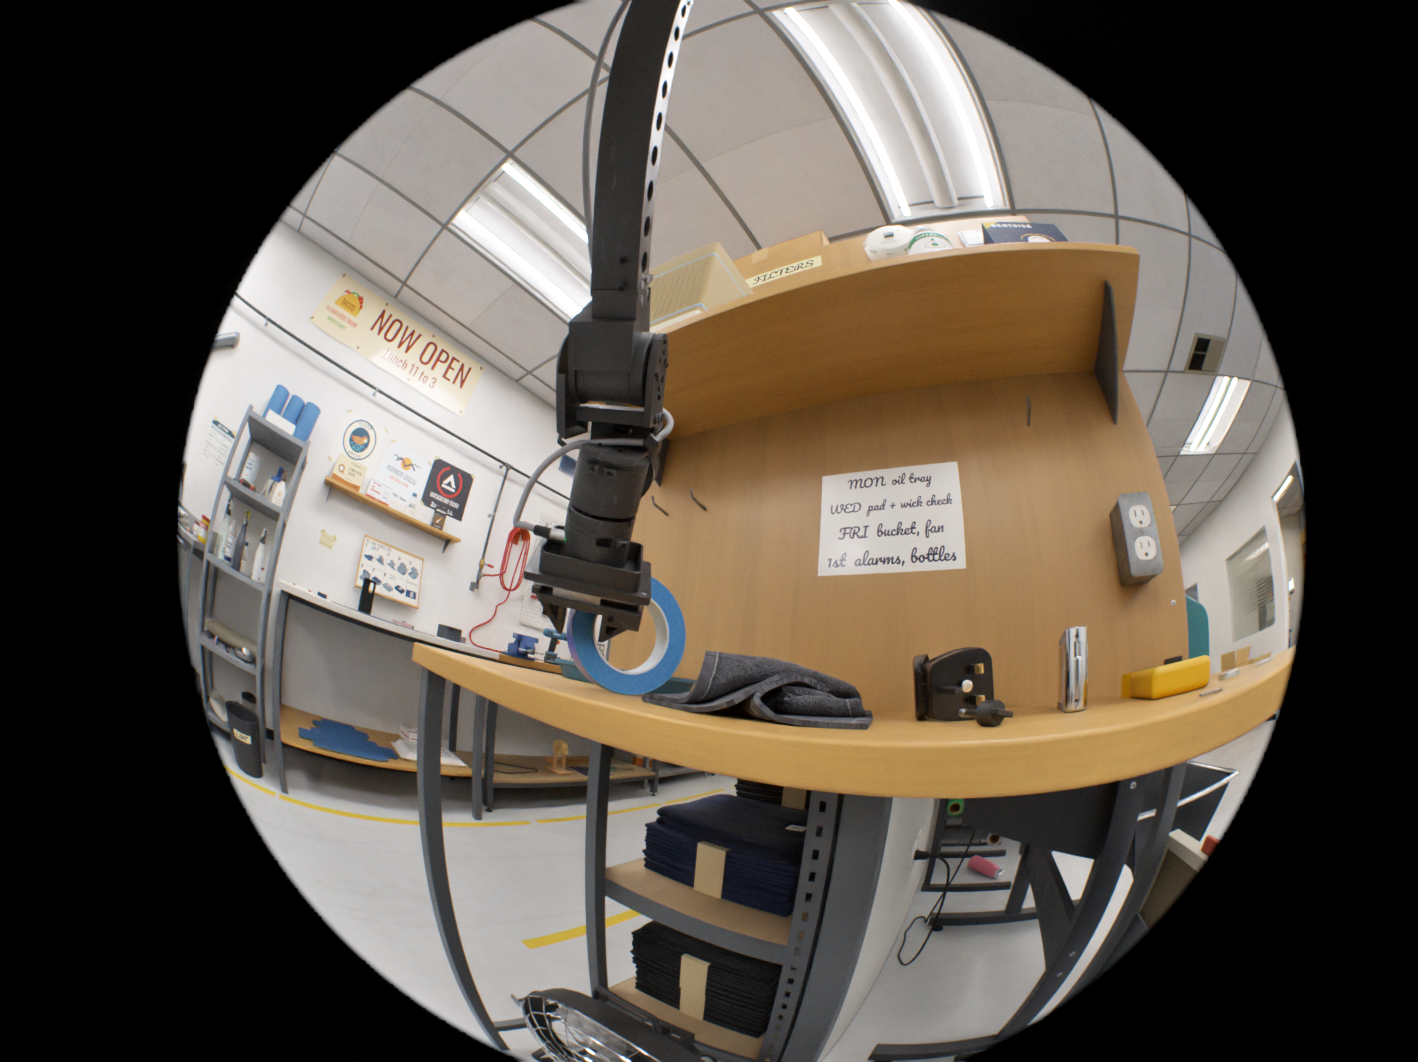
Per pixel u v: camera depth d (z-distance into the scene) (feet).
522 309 6.692
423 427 6.784
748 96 2.947
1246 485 6.038
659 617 1.424
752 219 4.977
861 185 4.138
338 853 1.812
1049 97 1.428
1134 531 1.108
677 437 2.675
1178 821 1.115
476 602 7.806
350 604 5.201
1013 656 1.389
